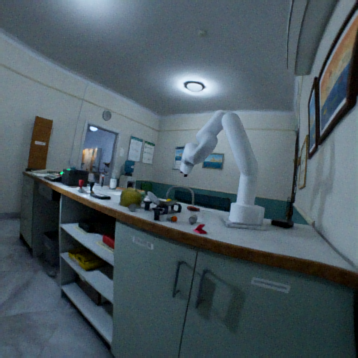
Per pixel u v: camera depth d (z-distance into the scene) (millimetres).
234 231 637
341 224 474
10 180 2477
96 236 1092
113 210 750
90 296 1087
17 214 2586
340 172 538
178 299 573
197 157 847
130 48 2418
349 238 411
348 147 483
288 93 3017
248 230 668
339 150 564
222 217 838
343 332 335
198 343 512
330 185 649
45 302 1068
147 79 3443
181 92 3914
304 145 1725
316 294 362
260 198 4035
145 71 3127
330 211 603
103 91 3907
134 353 666
